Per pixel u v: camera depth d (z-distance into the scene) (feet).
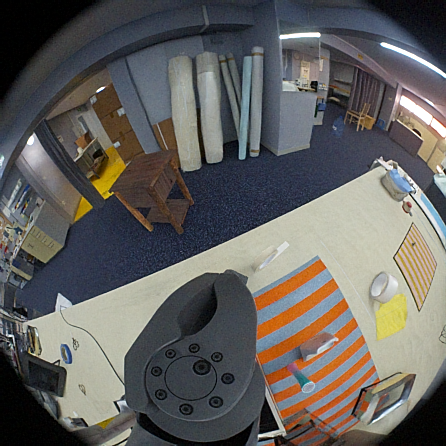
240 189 5.812
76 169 4.625
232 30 2.745
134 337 1.102
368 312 0.948
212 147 6.294
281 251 1.474
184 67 3.499
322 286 1.210
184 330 0.259
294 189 5.511
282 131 5.781
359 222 1.509
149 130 5.565
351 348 0.798
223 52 3.791
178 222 4.811
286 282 1.295
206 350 0.177
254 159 6.840
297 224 1.621
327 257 1.363
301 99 4.609
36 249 3.801
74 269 4.687
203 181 6.365
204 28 2.137
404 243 1.186
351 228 1.487
